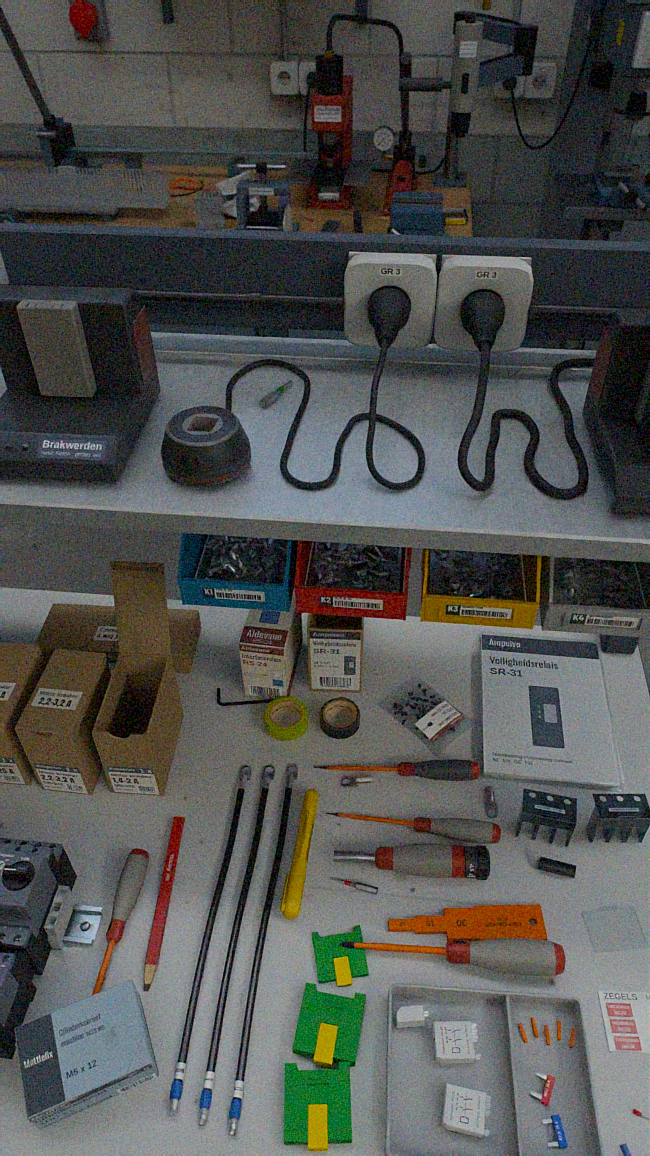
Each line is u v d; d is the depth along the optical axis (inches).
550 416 28.03
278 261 29.58
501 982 29.21
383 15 89.00
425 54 91.04
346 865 32.57
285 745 36.87
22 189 86.01
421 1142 25.58
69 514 24.82
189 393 29.42
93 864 32.71
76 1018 26.67
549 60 90.14
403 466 25.92
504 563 31.95
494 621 29.46
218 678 39.83
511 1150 25.40
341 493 24.90
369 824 33.90
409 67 77.47
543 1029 27.95
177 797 34.94
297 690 39.23
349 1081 26.54
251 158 100.46
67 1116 26.10
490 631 41.98
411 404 28.71
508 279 28.08
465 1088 26.21
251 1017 28.22
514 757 35.78
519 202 100.52
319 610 30.24
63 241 29.95
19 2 91.93
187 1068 27.28
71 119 99.71
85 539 102.62
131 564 33.50
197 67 94.39
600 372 25.43
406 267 28.18
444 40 89.95
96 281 30.88
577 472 25.58
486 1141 25.58
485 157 97.49
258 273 29.97
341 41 91.08
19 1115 26.33
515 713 37.55
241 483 25.33
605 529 23.50
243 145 99.54
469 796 34.84
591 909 31.15
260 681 38.10
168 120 98.58
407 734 37.26
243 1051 27.38
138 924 30.90
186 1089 26.83
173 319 31.59
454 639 41.59
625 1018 28.25
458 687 39.26
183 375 30.40
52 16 92.50
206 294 29.65
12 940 27.87
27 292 25.45
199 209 85.65
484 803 34.58
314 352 31.68
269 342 32.34
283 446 26.83
